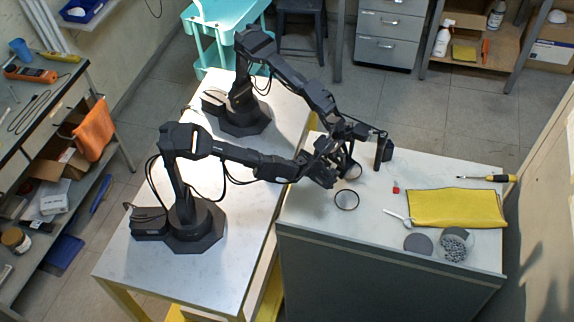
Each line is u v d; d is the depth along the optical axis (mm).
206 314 1896
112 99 2997
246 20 2298
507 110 2985
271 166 1210
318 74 3270
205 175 1592
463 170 1572
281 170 1224
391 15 2839
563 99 1284
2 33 2086
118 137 2525
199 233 1400
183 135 1120
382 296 1609
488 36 3140
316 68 3311
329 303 1808
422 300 1540
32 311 2259
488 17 3270
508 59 2985
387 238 1421
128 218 1494
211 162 1627
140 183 2724
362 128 1310
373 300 1659
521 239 1384
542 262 1186
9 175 1816
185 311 1910
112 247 1430
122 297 1520
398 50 3024
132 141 2935
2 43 2097
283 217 1481
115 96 3023
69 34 2498
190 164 1624
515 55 3007
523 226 1391
